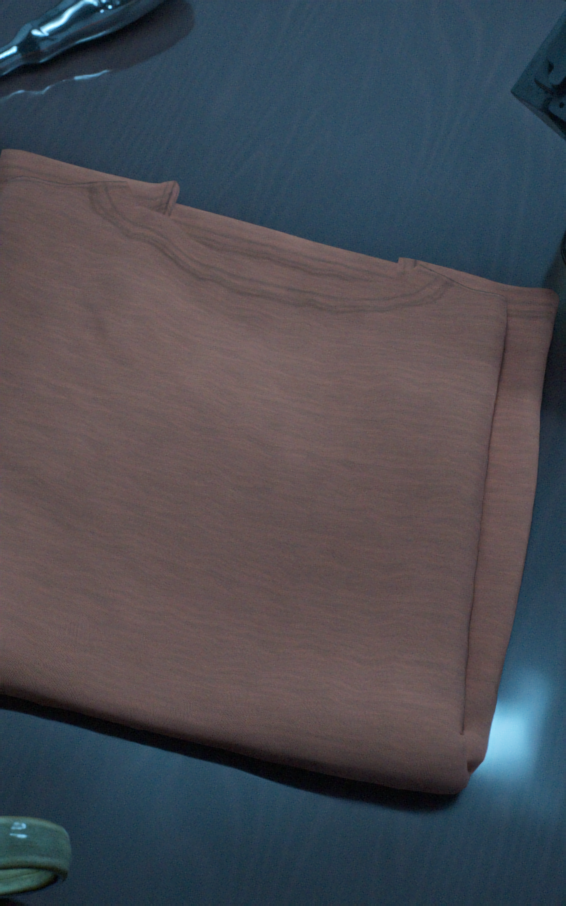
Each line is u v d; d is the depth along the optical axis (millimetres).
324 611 579
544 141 741
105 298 638
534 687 585
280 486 606
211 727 543
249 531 593
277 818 542
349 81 743
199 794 543
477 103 748
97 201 671
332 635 573
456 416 623
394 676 558
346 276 675
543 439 647
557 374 667
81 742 546
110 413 611
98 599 568
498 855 547
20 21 731
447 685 555
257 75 736
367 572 590
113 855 527
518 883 543
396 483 610
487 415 629
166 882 525
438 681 555
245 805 543
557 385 664
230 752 553
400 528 598
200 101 721
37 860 463
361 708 546
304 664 561
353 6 772
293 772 552
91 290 641
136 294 639
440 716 546
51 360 621
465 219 707
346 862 538
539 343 662
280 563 587
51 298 637
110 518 586
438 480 606
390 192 709
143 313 636
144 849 529
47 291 639
